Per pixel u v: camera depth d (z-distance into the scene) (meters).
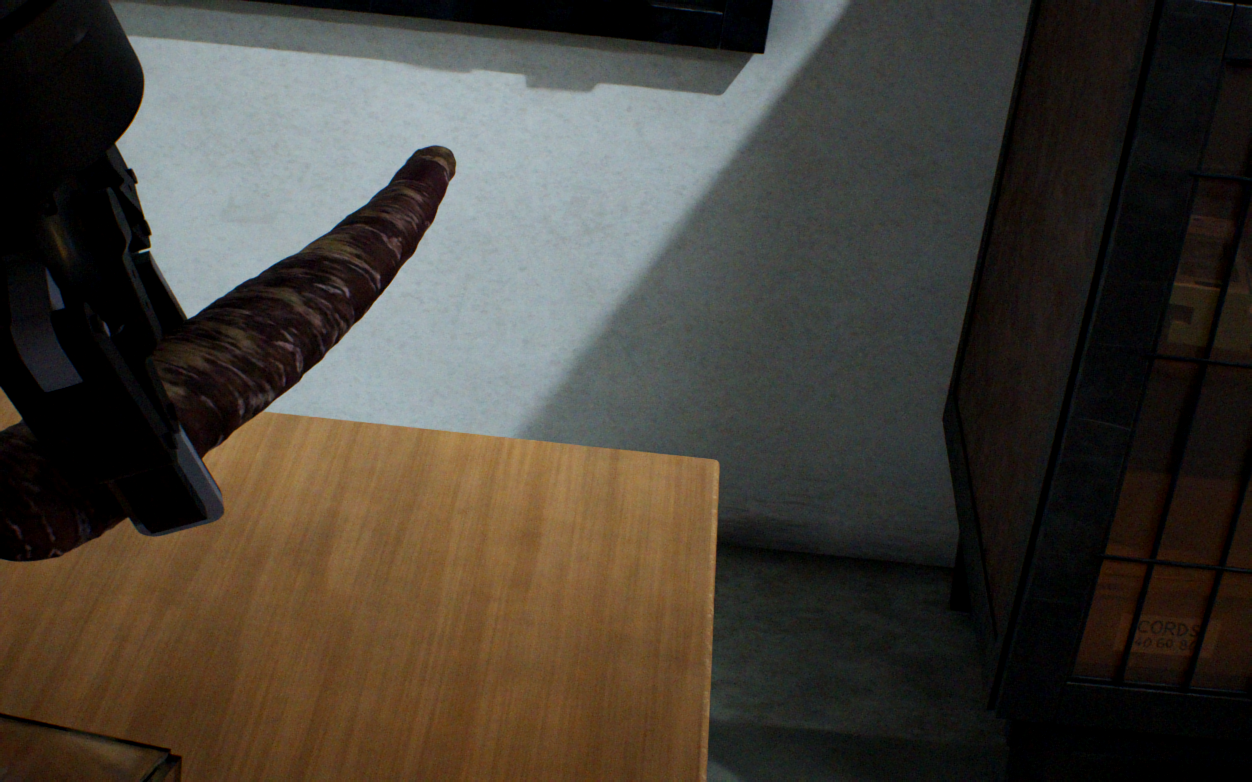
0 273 0.607
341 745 0.858
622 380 2.791
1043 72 2.414
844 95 2.640
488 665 0.920
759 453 2.824
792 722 2.524
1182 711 2.142
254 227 2.726
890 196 2.687
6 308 0.634
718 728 2.499
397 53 2.636
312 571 0.972
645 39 2.573
